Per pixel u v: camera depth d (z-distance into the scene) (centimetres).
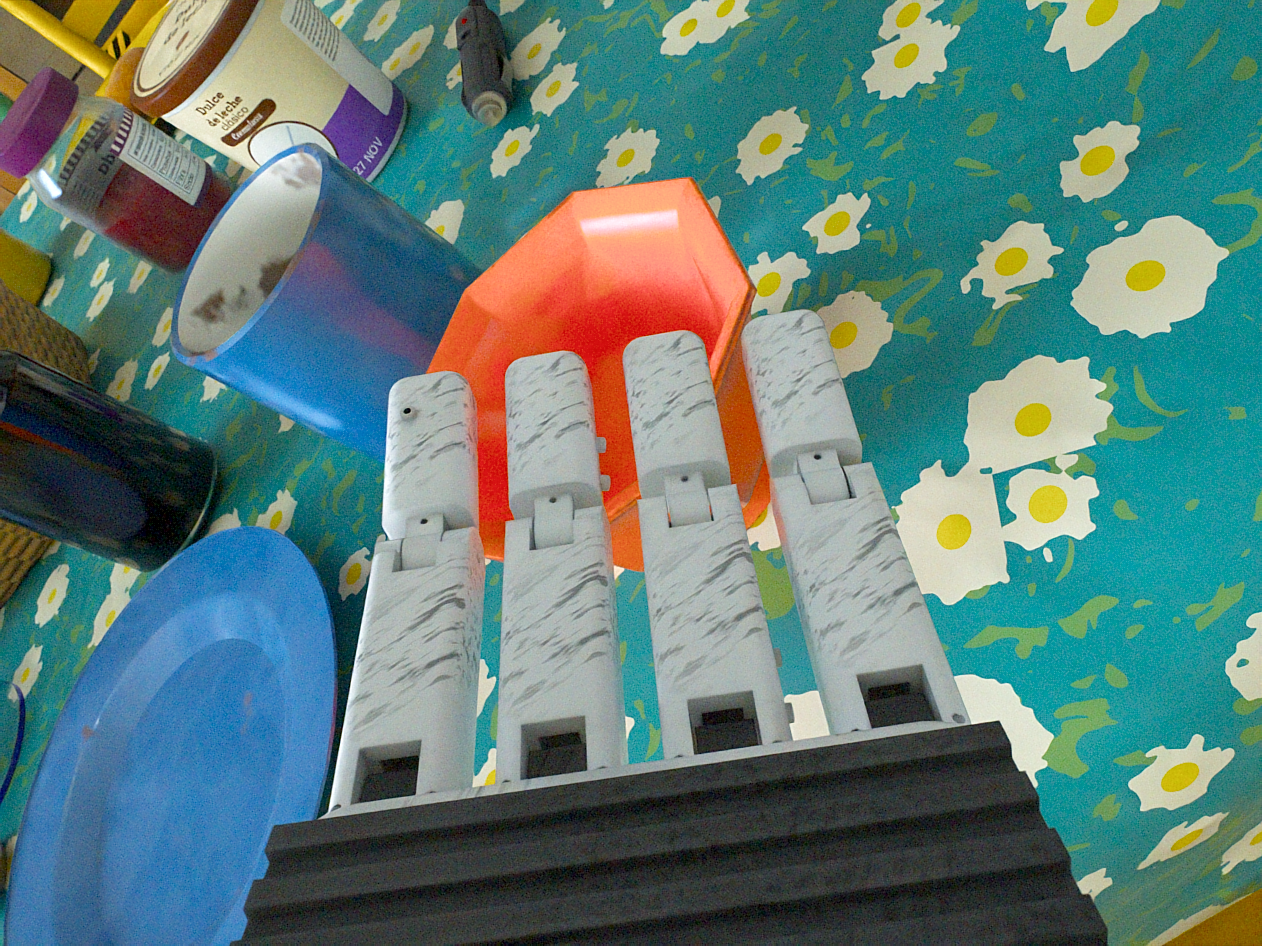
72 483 42.6
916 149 29.9
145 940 36.5
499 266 29.2
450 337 29.3
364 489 40.5
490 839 10.0
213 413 51.8
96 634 50.0
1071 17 27.8
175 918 36.0
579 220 28.3
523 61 46.7
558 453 16.2
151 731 42.0
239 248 36.2
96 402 44.0
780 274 31.3
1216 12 24.8
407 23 56.8
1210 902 29.7
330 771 34.9
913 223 28.8
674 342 17.2
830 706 12.3
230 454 48.9
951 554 23.8
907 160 29.9
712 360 22.6
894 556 13.7
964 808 9.2
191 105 45.8
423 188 47.7
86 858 40.7
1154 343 22.9
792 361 16.6
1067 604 21.6
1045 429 23.7
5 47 306.1
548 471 16.0
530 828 10.1
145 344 61.6
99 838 41.1
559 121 42.7
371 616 14.5
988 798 9.2
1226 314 22.1
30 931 39.6
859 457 16.0
